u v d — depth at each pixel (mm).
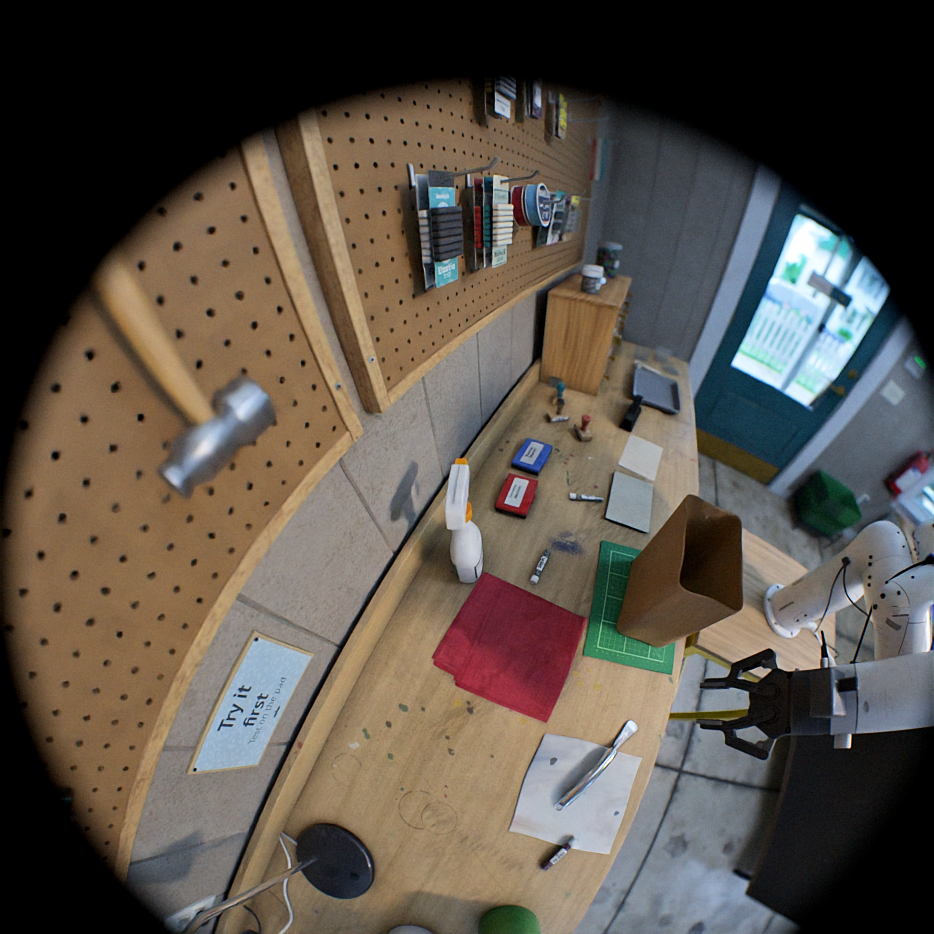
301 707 393
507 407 697
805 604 382
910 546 899
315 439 247
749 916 555
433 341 340
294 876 301
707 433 1783
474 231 278
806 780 688
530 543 594
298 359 189
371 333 244
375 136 94
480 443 633
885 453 934
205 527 172
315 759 408
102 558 99
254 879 266
